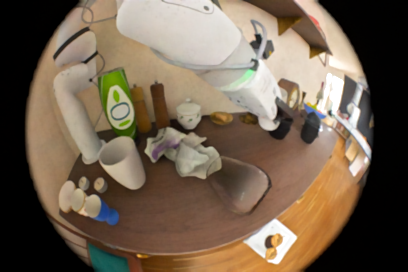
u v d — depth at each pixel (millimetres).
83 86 176
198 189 206
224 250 473
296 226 446
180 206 173
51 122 181
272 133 328
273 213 139
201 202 181
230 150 301
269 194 178
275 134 317
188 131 380
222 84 111
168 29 52
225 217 152
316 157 230
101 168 221
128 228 115
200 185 214
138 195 182
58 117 238
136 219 136
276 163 247
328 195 488
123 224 119
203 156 264
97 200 111
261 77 96
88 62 156
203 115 482
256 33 106
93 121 361
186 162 253
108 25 164
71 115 149
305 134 290
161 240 111
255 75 101
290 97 364
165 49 72
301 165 222
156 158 274
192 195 194
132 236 103
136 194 183
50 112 165
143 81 352
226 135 360
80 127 185
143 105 331
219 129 389
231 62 83
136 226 124
